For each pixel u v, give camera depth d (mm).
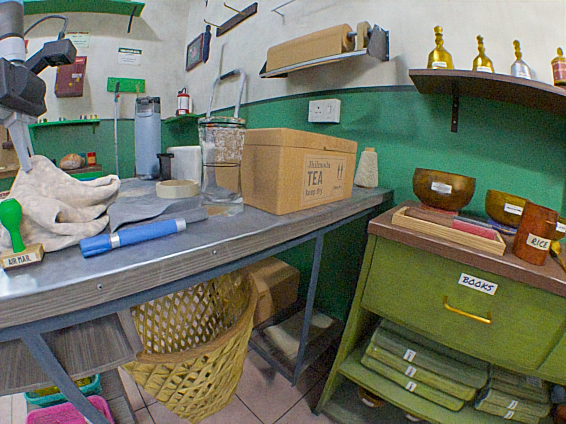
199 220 283
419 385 393
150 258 181
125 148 1574
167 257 191
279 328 786
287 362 658
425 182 444
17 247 118
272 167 318
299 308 944
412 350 410
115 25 1158
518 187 385
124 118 1499
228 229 266
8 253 111
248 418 602
